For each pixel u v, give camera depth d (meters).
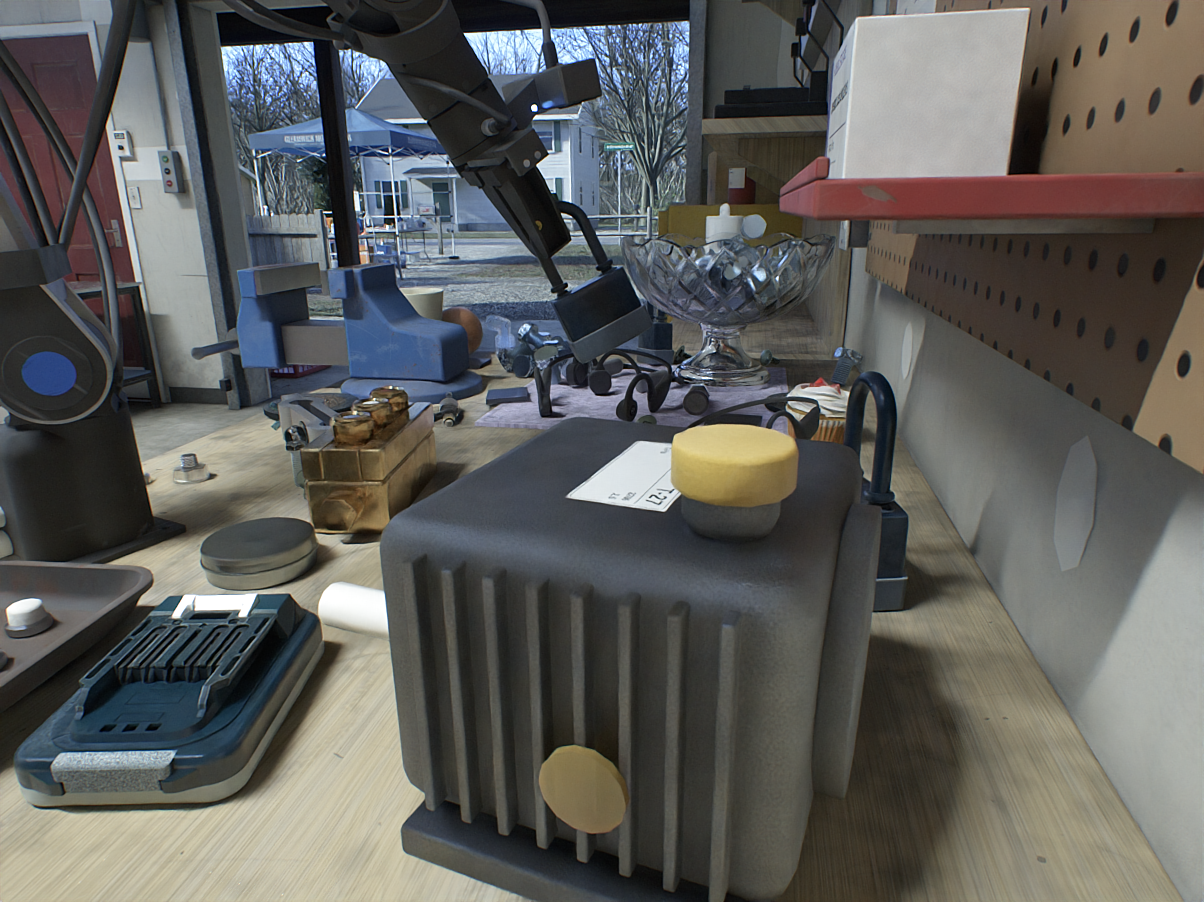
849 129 0.345
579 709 0.219
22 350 0.441
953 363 0.570
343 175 5.973
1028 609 0.399
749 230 0.977
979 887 0.250
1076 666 0.339
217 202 4.274
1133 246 0.257
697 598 0.204
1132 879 0.253
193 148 4.104
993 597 0.435
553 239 0.620
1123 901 0.245
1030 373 0.412
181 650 0.333
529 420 0.792
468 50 0.540
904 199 0.223
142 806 0.288
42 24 4.152
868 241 0.867
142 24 3.835
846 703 0.223
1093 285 0.286
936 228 0.256
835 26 1.469
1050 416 0.382
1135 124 0.260
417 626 0.236
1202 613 0.249
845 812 0.282
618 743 0.226
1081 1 0.310
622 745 0.217
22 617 0.382
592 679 0.222
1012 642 0.390
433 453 0.634
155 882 0.255
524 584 0.223
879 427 0.399
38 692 0.358
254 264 11.184
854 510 0.259
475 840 0.256
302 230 10.845
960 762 0.306
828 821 0.278
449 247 24.302
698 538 0.224
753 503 0.209
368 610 0.292
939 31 0.327
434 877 0.256
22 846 0.271
